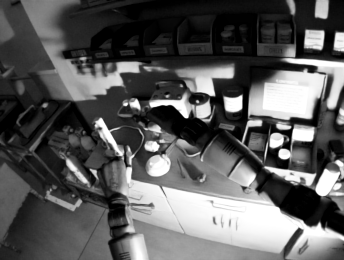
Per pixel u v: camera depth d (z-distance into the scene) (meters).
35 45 3.780
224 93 1.236
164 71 1.455
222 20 1.020
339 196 0.839
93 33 1.408
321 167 0.964
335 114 1.165
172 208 1.340
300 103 1.032
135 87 1.654
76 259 1.761
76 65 1.687
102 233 1.916
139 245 0.777
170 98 1.261
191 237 1.743
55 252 1.835
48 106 2.164
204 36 1.056
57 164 2.399
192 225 1.460
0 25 3.033
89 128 2.336
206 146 0.770
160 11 1.152
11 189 1.856
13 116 2.521
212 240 1.585
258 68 1.011
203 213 1.239
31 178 2.610
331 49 0.848
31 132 1.863
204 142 0.802
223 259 1.556
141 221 1.938
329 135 1.077
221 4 1.015
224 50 0.950
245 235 1.302
